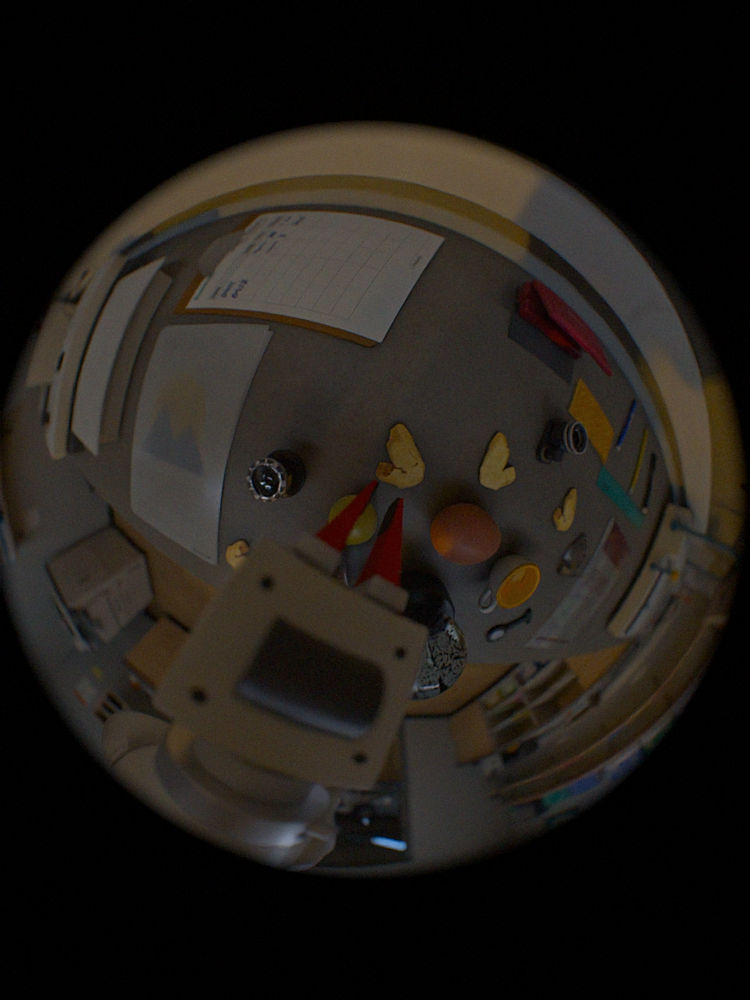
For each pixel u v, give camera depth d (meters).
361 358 0.186
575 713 0.653
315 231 0.126
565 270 0.087
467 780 0.838
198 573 0.255
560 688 0.962
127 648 0.951
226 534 0.236
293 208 0.103
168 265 0.107
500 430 0.201
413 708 1.831
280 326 0.174
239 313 0.162
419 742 1.456
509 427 0.200
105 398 0.138
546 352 0.168
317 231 0.126
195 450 0.205
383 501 0.223
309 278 0.153
